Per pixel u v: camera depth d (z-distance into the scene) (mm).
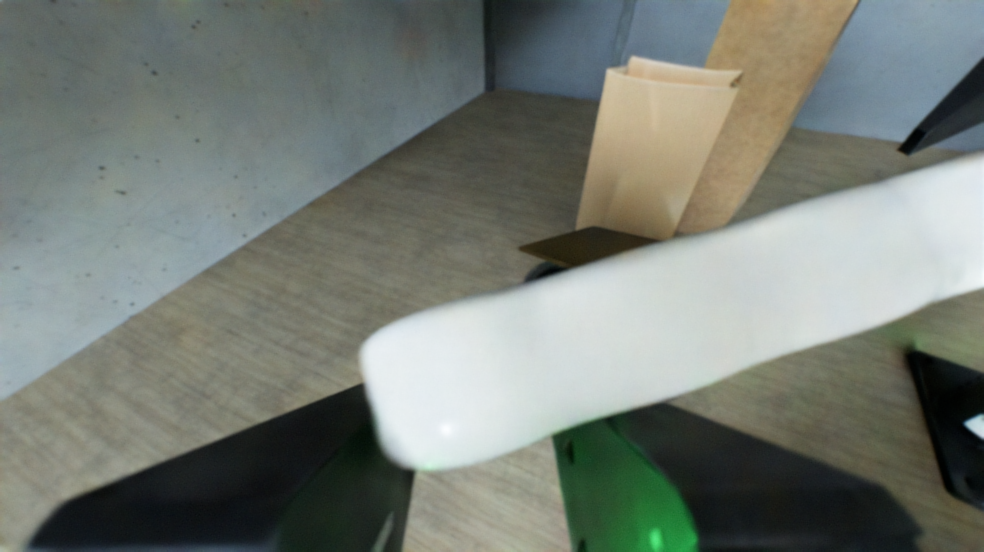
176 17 422
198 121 475
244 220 574
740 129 473
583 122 1006
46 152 358
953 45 778
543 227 621
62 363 412
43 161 358
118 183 417
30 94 338
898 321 465
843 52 857
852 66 866
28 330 382
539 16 1069
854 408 375
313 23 585
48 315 394
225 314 470
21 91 333
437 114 1003
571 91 1172
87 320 427
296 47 570
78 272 407
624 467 53
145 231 455
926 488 318
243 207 566
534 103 1132
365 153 784
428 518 301
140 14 393
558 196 700
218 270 535
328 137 680
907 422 363
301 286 510
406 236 600
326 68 632
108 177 408
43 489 314
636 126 376
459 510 306
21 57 327
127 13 383
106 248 424
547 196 700
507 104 1123
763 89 435
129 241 443
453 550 285
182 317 466
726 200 539
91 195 399
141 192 440
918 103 860
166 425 359
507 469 330
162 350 427
